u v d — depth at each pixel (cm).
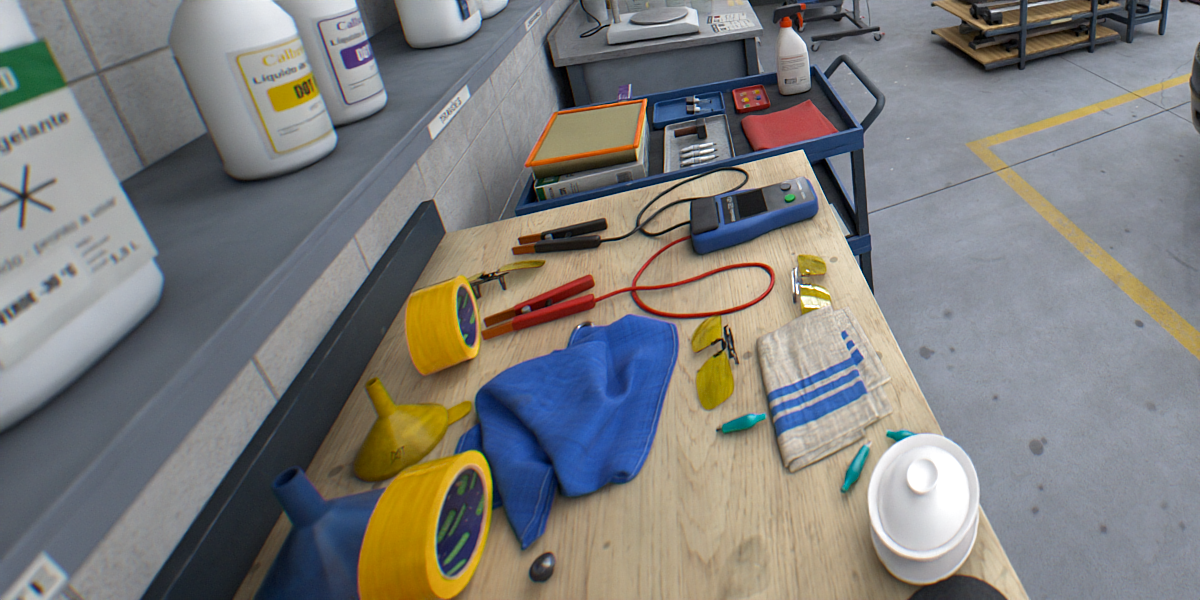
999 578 39.4
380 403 44.7
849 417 52.6
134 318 22.1
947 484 40.9
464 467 39.2
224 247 28.4
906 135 283.0
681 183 93.7
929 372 146.2
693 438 50.1
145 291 22.8
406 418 46.2
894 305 170.6
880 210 220.3
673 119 126.0
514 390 50.3
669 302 67.4
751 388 55.9
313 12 41.1
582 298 65.0
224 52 32.5
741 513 43.6
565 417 48.1
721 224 78.6
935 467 41.1
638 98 134.8
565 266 72.6
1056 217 215.7
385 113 46.7
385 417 45.0
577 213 84.5
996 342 156.4
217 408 38.0
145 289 22.9
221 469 37.0
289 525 39.0
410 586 32.3
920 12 514.4
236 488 36.4
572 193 94.9
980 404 136.5
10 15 19.1
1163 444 124.5
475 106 100.3
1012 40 378.8
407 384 53.0
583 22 191.1
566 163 94.7
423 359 51.2
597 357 55.7
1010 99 326.5
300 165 36.7
